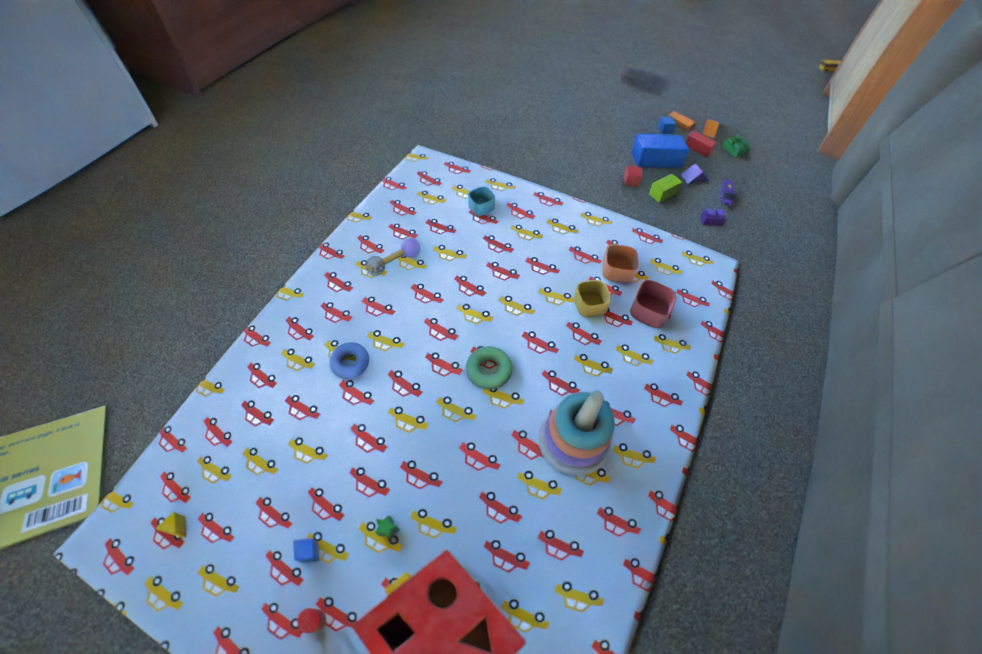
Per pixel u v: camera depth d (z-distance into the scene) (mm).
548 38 1740
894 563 465
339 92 1485
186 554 698
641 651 646
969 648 380
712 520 760
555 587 697
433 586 686
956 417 491
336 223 1136
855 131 1281
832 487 676
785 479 798
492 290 1023
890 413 578
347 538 731
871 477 596
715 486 794
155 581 669
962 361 521
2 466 763
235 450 806
